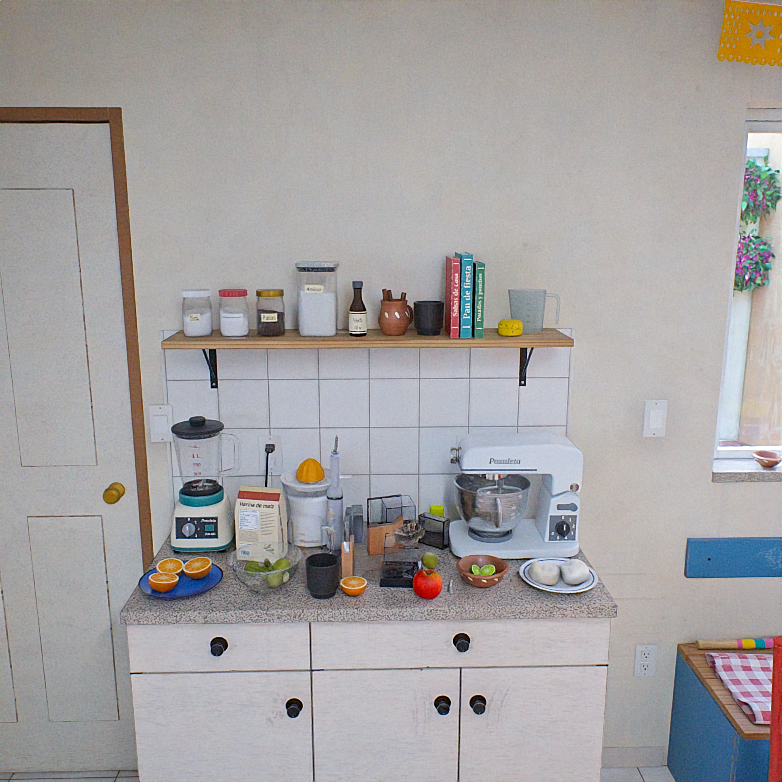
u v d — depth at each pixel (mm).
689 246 2200
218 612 1805
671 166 2150
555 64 2083
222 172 2118
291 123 2096
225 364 2230
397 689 1902
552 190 2155
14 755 2514
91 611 2404
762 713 2075
